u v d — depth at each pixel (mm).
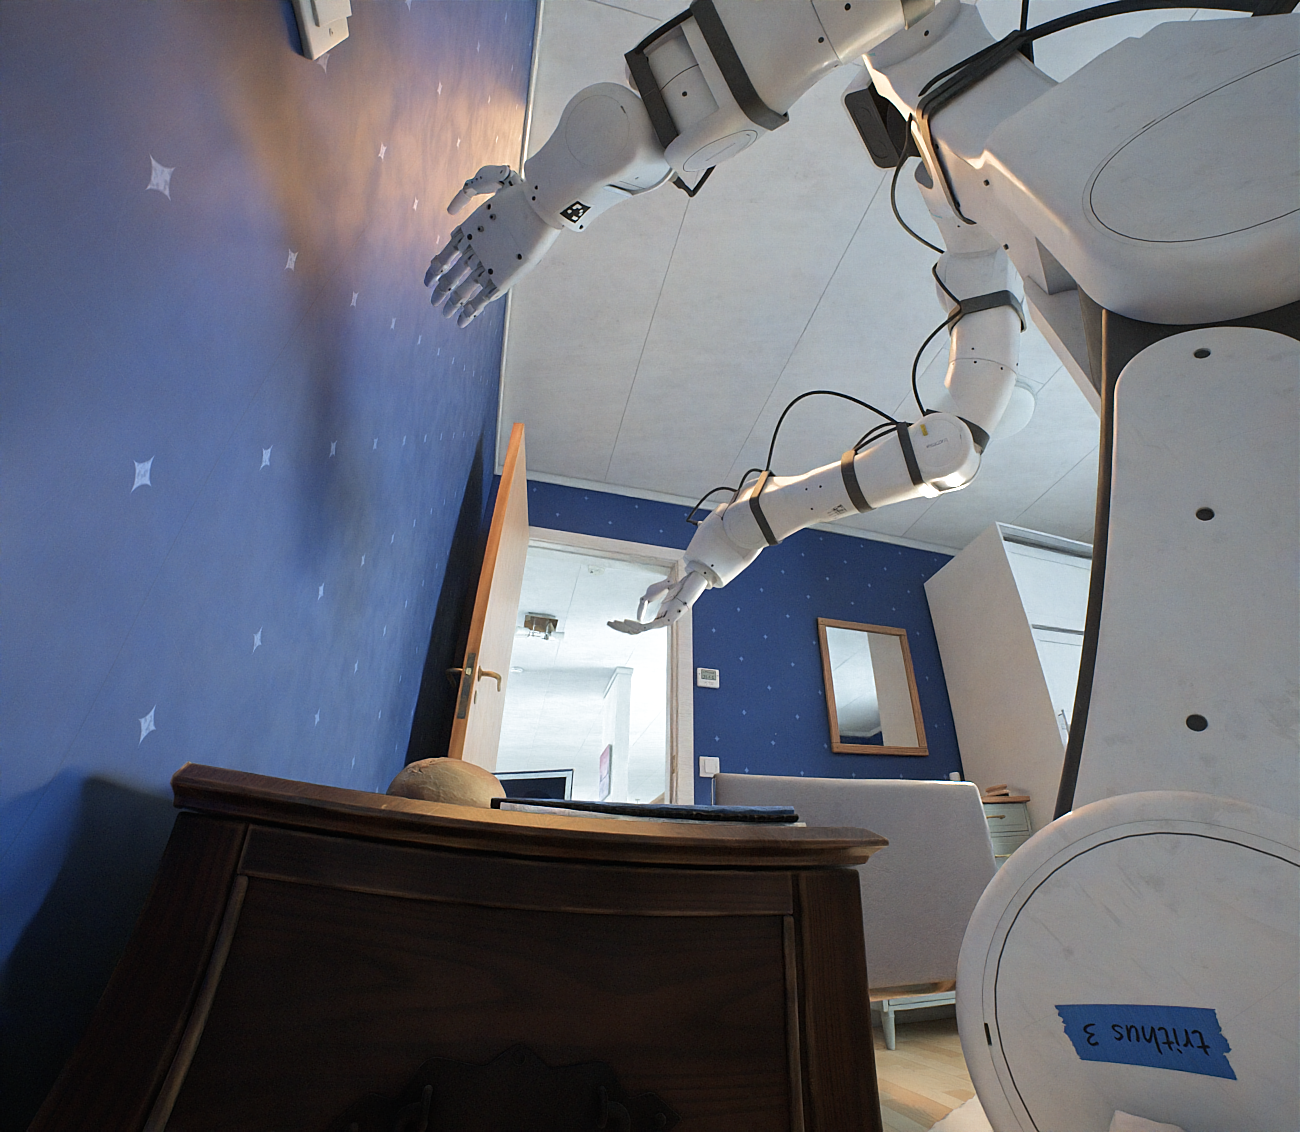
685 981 363
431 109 762
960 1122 273
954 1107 1139
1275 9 293
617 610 4334
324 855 348
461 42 818
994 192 455
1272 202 244
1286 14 287
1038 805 2242
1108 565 255
